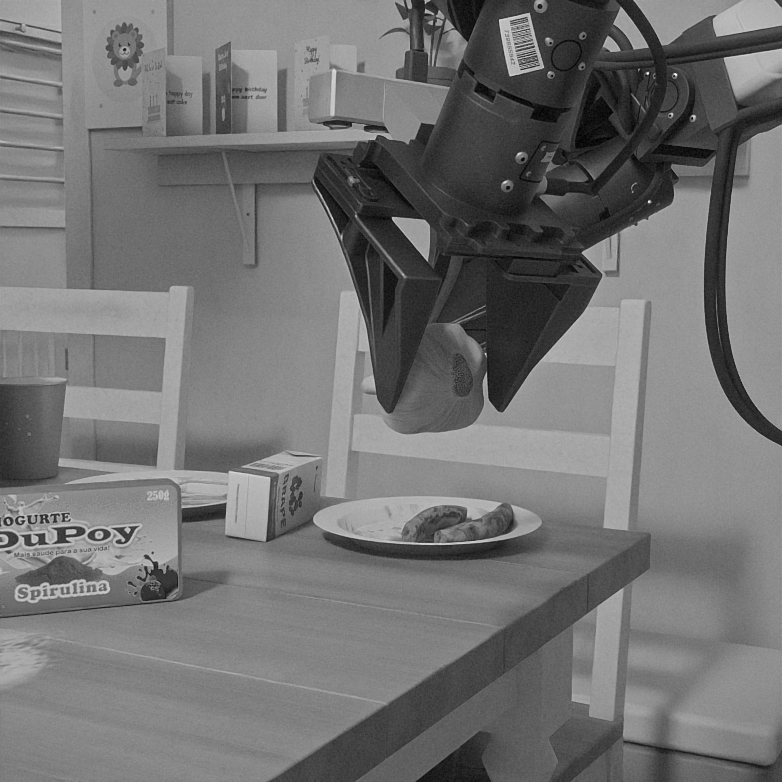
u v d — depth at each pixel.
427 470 2.266
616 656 1.451
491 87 0.580
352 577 0.907
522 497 2.186
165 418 1.889
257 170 2.350
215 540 1.016
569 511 2.149
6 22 3.744
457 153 0.599
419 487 2.276
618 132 0.813
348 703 0.659
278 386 2.395
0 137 3.811
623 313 1.464
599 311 1.482
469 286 0.826
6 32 3.791
